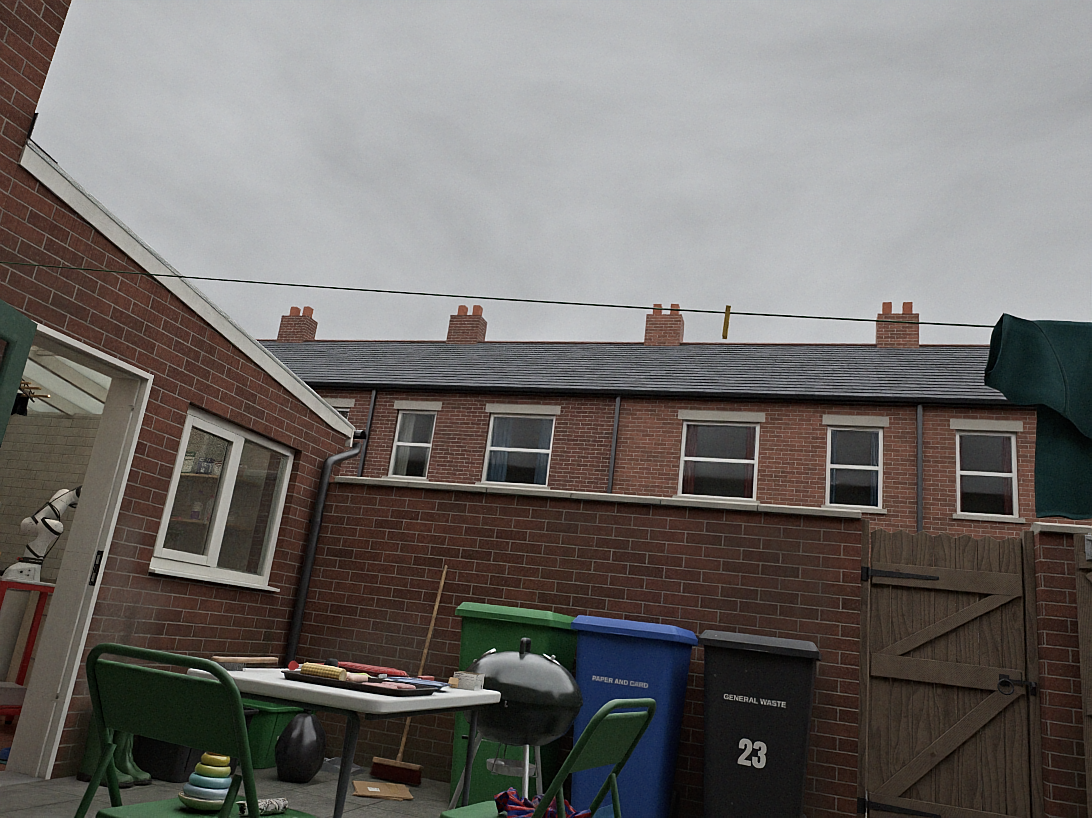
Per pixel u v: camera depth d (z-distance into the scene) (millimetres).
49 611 4148
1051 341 1586
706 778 4061
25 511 6710
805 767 4109
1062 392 1530
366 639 5515
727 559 4980
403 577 5566
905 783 4465
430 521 5628
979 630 4592
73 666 4010
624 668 4280
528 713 2914
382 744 5274
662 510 5182
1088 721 4073
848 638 4661
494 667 3012
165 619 4569
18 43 3631
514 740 2966
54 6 3794
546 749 4553
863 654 4705
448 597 5431
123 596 4284
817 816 4452
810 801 4482
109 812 1749
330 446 6074
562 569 5261
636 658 4272
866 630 4736
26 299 3707
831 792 4466
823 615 4733
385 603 5550
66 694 3976
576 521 5326
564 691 2989
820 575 4800
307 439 5796
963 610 4623
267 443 5462
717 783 4025
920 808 4410
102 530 4198
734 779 4004
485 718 2955
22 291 3687
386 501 5771
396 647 5436
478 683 2772
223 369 4952
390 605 5535
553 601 5218
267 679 2183
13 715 5191
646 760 4137
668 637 4220
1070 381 1540
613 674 4291
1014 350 1598
